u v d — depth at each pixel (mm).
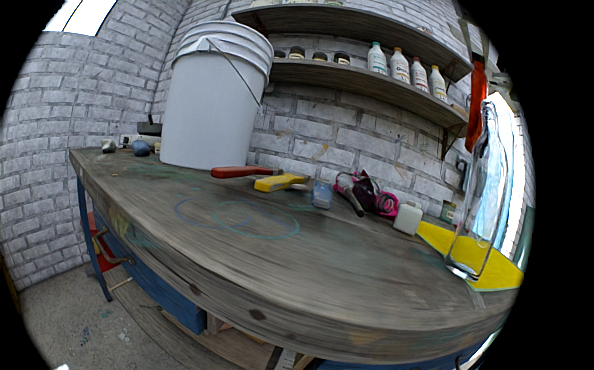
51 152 386
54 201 460
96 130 688
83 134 600
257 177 415
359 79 462
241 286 73
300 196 295
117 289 550
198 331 179
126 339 441
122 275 650
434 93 348
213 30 259
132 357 367
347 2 453
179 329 513
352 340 56
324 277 86
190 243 94
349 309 62
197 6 785
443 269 91
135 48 676
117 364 277
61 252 503
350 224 191
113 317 511
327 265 99
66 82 317
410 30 263
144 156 437
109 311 528
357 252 121
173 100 324
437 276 82
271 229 139
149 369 357
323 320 60
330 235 148
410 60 430
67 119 442
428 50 291
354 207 144
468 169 357
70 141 514
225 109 341
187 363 374
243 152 432
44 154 332
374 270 96
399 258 115
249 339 536
